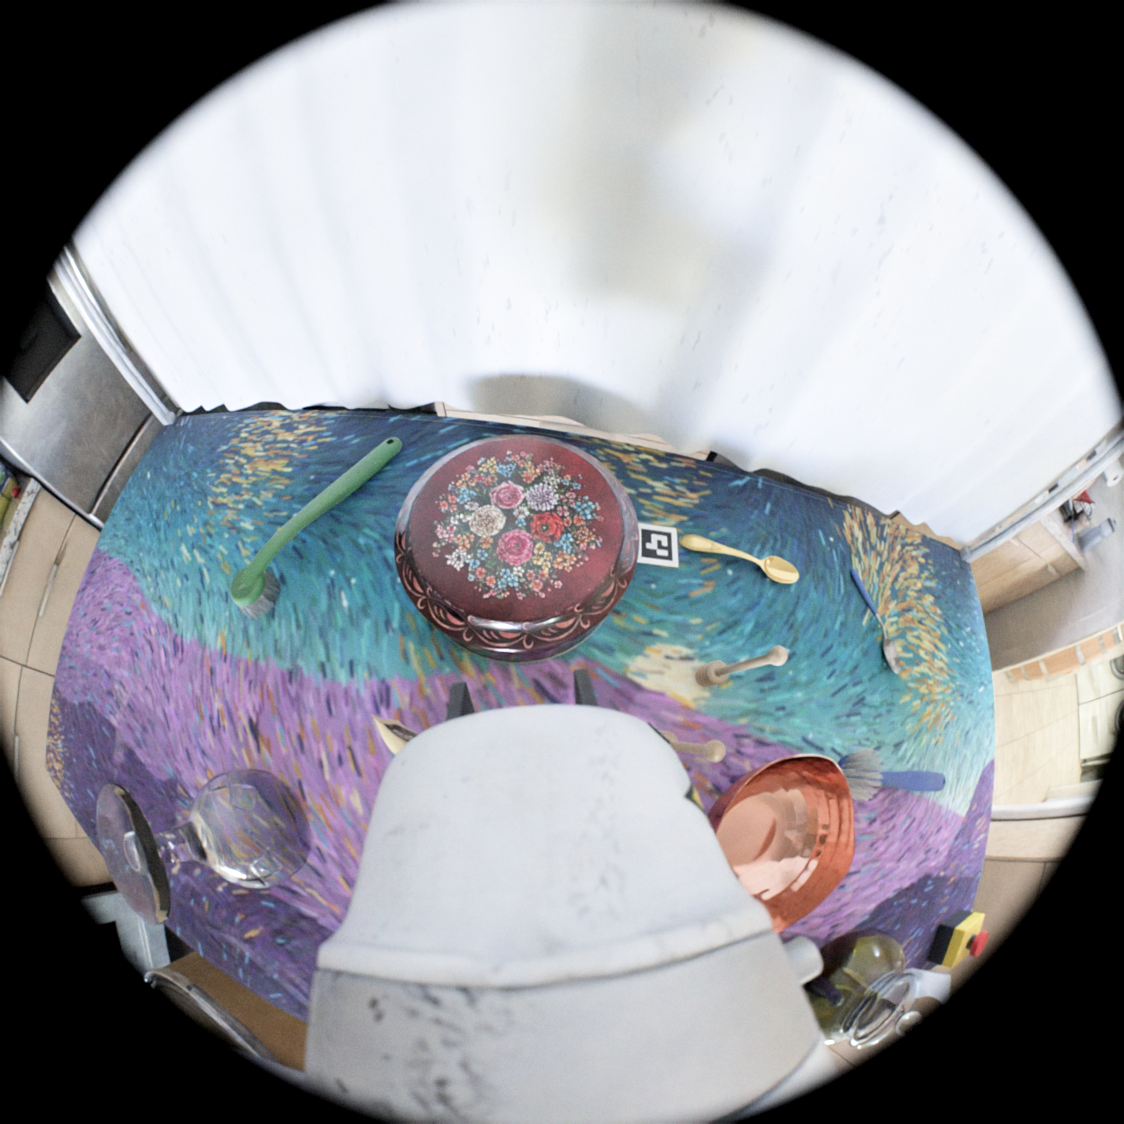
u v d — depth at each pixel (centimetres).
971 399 19.3
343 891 18.2
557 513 25.4
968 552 36.0
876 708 27.2
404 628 28.5
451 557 23.4
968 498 30.9
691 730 26.4
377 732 24.7
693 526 34.7
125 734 18.8
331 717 24.7
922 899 15.7
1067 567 48.9
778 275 18.4
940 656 29.9
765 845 21.8
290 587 29.0
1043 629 63.8
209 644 25.5
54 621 33.1
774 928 14.5
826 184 10.6
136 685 21.6
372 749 24.0
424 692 26.4
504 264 23.0
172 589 27.2
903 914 15.4
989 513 30.6
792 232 14.9
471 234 20.1
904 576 34.6
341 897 17.9
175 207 10.0
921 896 16.0
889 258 12.8
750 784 23.6
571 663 28.3
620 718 7.2
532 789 5.1
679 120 10.2
